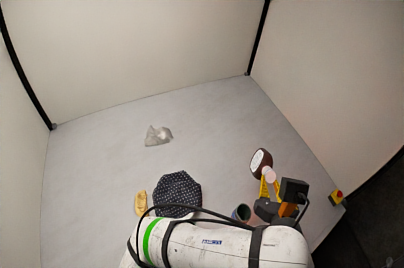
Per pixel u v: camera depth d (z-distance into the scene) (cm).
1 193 39.9
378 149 67.8
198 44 116.7
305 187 35.9
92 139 97.2
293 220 36.5
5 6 39.2
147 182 86.7
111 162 90.3
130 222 73.8
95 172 85.2
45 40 65.3
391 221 108.0
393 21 45.3
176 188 77.3
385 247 112.7
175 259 32.8
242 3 109.2
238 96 138.5
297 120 120.1
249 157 104.0
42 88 79.0
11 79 56.1
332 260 137.7
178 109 121.1
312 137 110.4
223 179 93.2
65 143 92.4
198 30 109.4
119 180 85.0
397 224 100.9
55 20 62.9
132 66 104.0
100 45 85.2
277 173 99.4
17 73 61.8
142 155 95.7
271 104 138.2
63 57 76.9
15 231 42.7
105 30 81.5
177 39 106.9
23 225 49.4
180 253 32.3
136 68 106.4
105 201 77.4
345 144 87.4
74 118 104.3
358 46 67.1
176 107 122.1
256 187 92.5
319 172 103.1
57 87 84.8
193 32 108.8
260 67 144.0
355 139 80.6
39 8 53.9
